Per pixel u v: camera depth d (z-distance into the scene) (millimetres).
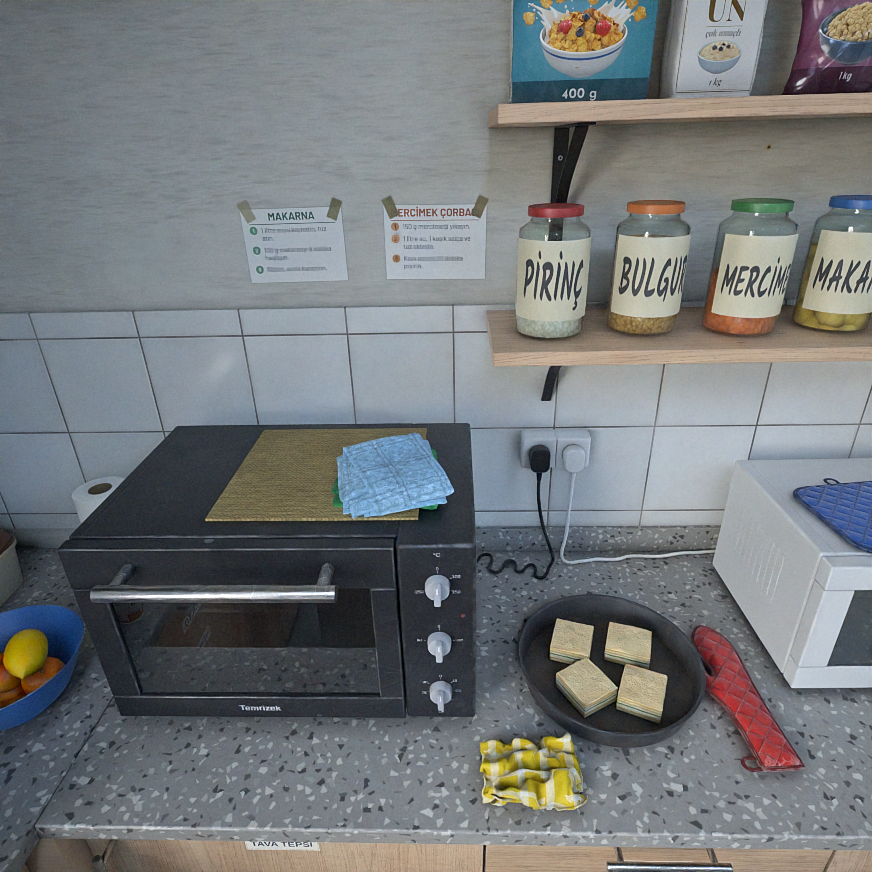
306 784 851
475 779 851
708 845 783
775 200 867
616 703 944
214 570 797
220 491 907
